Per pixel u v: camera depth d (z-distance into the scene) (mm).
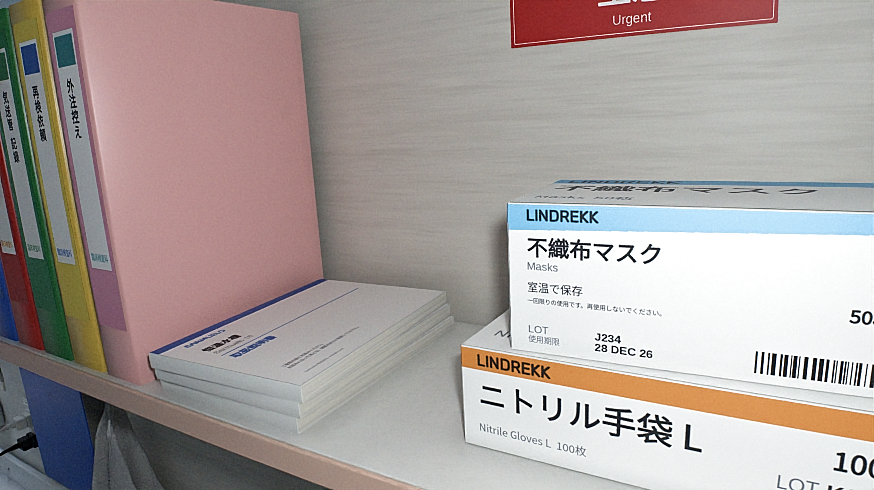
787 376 267
